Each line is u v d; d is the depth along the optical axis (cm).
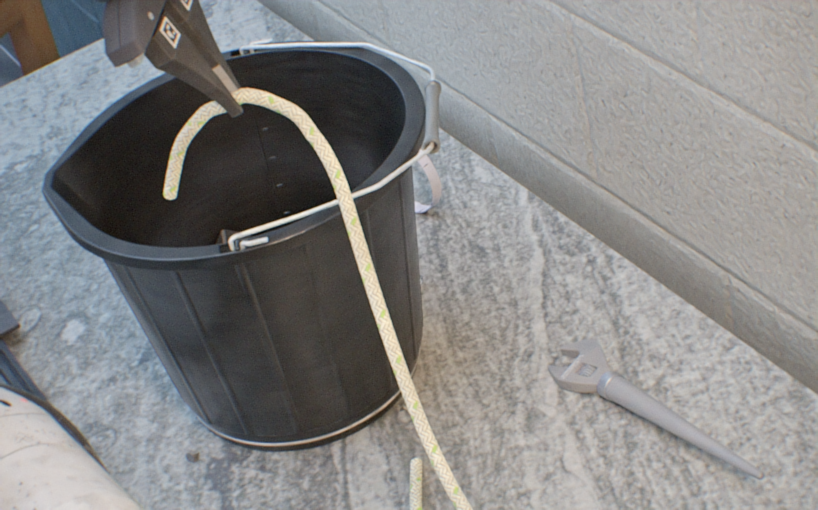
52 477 103.9
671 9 155.5
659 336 167.9
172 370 162.8
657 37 159.8
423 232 188.3
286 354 155.3
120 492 104.9
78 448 109.2
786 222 155.4
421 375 170.1
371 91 166.0
